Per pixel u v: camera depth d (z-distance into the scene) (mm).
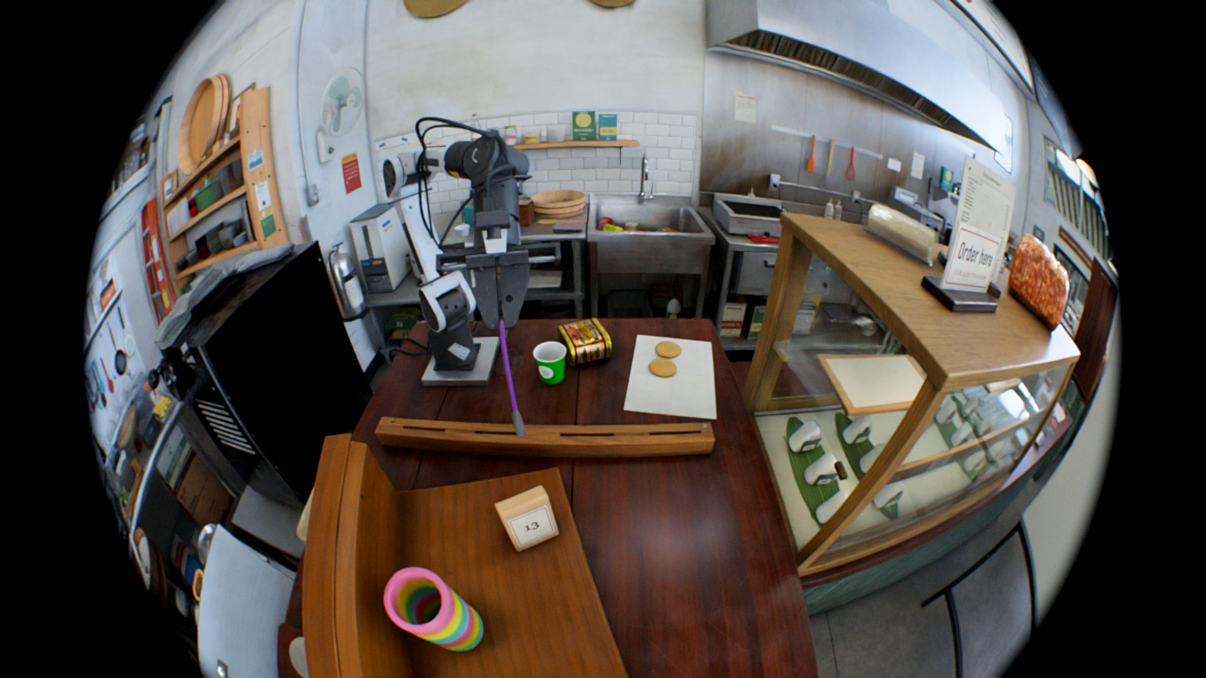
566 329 796
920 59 910
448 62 1742
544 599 372
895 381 546
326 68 1267
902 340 301
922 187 2101
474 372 742
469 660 295
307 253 703
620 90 1931
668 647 347
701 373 766
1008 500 885
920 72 964
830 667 861
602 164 2220
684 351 826
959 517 511
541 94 1936
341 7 1075
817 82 1770
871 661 806
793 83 1805
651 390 728
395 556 378
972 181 343
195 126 821
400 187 560
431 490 490
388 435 580
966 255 310
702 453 600
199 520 758
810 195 2280
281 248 656
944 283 333
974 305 319
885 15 810
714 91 1904
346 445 381
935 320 303
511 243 423
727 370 774
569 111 2008
